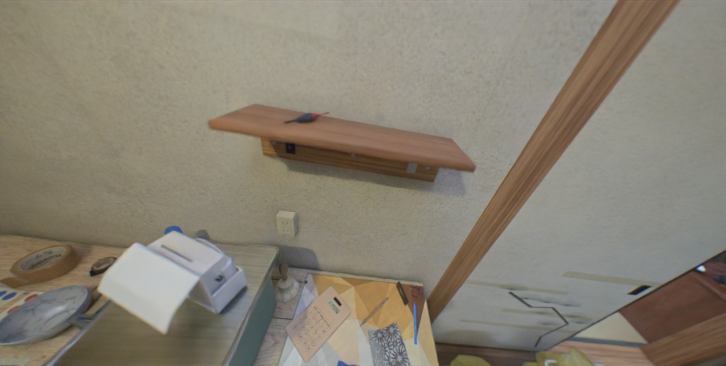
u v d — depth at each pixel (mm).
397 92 407
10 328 455
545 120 433
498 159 487
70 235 675
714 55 393
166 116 444
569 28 345
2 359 439
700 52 390
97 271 601
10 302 520
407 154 317
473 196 551
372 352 552
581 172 544
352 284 718
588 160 524
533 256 747
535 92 403
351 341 575
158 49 374
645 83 422
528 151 474
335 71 389
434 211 584
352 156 469
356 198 563
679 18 363
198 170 521
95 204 594
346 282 721
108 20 351
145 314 275
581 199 595
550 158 483
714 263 1466
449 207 575
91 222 638
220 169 518
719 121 462
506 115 429
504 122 437
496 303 946
